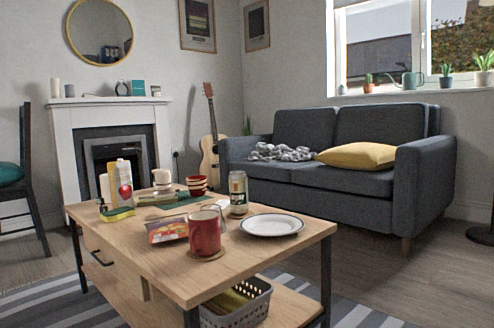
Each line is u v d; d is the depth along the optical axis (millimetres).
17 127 2064
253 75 3324
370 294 1288
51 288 1410
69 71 2265
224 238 877
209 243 747
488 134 1875
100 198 1138
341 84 2617
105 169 2490
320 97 2762
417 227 1498
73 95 2156
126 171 1194
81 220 1100
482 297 1197
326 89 2706
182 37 2875
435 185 1645
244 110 3510
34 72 2100
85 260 1731
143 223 1040
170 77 2853
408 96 2218
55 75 2200
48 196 2251
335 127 2339
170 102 2876
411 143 1510
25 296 1345
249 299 1003
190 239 707
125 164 1192
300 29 2804
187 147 3047
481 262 1466
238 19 3336
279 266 1574
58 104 2076
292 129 2572
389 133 1998
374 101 2412
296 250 821
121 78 2548
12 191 1623
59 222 2303
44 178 2221
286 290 1103
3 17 1967
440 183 1717
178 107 2938
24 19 2030
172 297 628
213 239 751
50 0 2118
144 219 1080
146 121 2561
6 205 2060
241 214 1050
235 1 3283
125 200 1196
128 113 2452
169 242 868
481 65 1860
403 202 1493
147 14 2637
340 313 1168
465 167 2004
